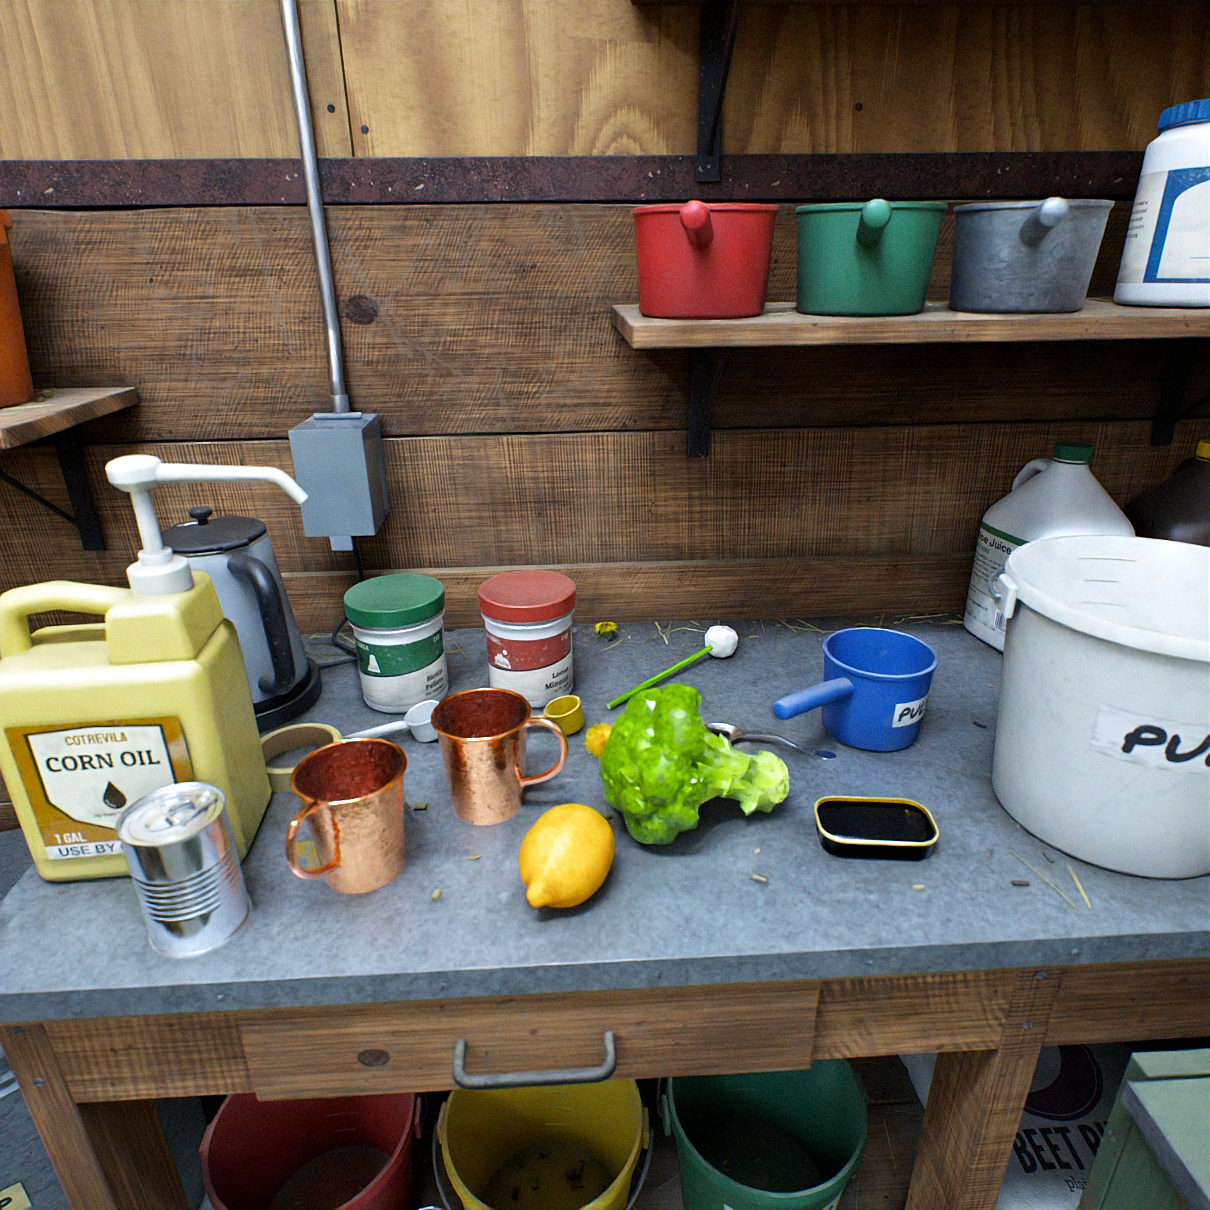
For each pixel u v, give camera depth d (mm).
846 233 753
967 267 807
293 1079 656
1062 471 1009
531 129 951
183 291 999
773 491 1141
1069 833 702
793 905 664
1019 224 757
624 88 940
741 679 1016
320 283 988
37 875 707
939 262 1032
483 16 905
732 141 967
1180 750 623
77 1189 722
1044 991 690
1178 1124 552
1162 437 1129
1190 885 679
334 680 1027
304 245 986
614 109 947
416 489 1113
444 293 1015
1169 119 811
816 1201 888
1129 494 1172
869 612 1189
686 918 652
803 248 798
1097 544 793
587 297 1026
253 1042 637
